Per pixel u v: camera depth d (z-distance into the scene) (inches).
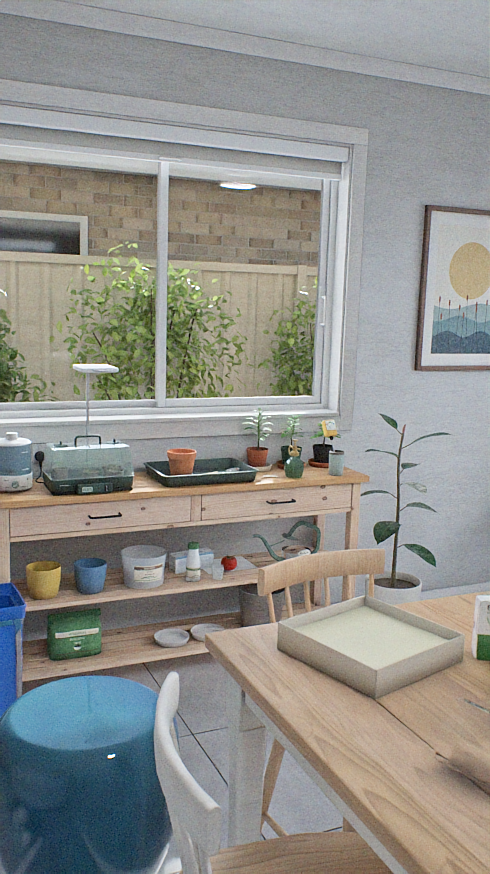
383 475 146.05
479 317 148.39
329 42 122.63
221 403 134.78
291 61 125.63
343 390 139.05
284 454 131.43
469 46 122.48
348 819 48.80
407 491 148.87
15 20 108.78
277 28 117.10
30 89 110.55
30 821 66.83
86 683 79.09
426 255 140.84
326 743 49.58
